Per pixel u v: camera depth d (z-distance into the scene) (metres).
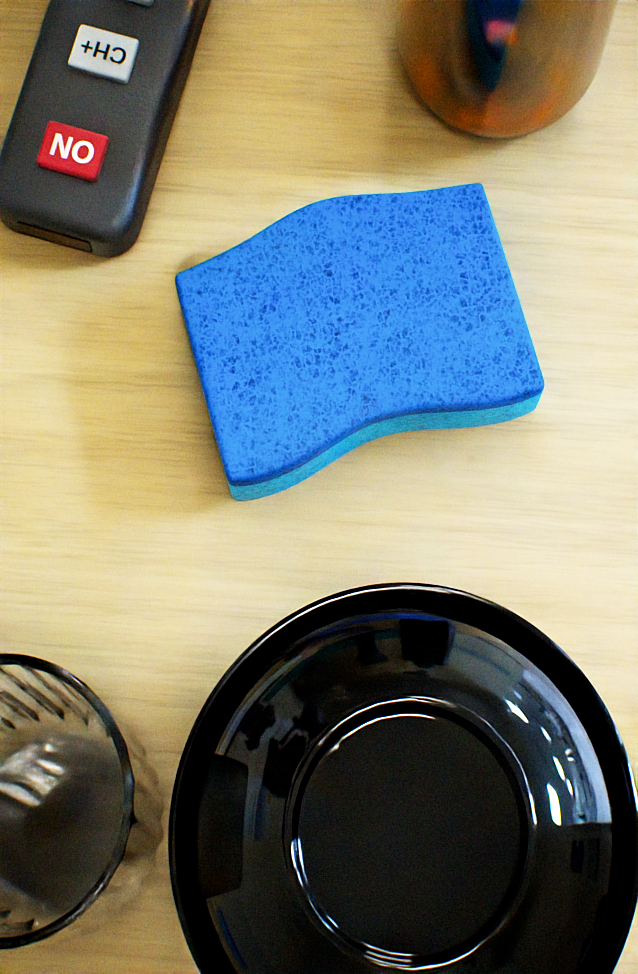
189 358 0.535
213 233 0.544
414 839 0.411
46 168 0.526
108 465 0.528
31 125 0.530
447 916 0.406
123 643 0.516
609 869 0.424
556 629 0.516
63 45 0.536
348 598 0.444
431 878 0.408
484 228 0.515
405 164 0.549
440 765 0.414
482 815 0.411
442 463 0.528
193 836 0.429
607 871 0.423
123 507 0.525
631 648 0.515
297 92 0.555
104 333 0.537
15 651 0.515
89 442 0.529
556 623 0.517
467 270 0.512
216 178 0.548
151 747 0.509
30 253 0.543
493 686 0.423
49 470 0.527
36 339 0.537
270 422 0.502
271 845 0.412
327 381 0.505
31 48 0.558
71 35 0.536
